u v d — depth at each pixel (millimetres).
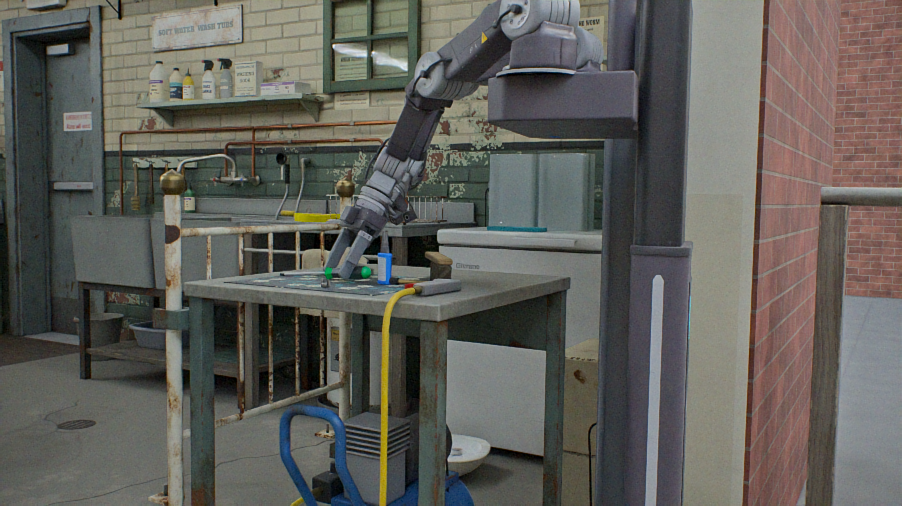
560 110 1364
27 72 5417
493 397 3058
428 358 1416
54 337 5437
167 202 1693
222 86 4324
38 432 3310
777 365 2068
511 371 3014
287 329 4340
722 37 1731
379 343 3601
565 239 2874
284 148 4273
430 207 3837
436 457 1422
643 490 1456
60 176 5506
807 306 2637
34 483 2732
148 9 4715
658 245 1432
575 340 2883
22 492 2649
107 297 5036
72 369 4491
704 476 1804
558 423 1925
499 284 1732
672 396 1432
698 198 1775
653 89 1416
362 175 4040
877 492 2778
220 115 4487
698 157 1770
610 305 1938
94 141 4981
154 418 3541
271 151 4318
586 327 2860
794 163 2165
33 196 5498
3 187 5493
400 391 3242
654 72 1414
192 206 4532
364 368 2203
